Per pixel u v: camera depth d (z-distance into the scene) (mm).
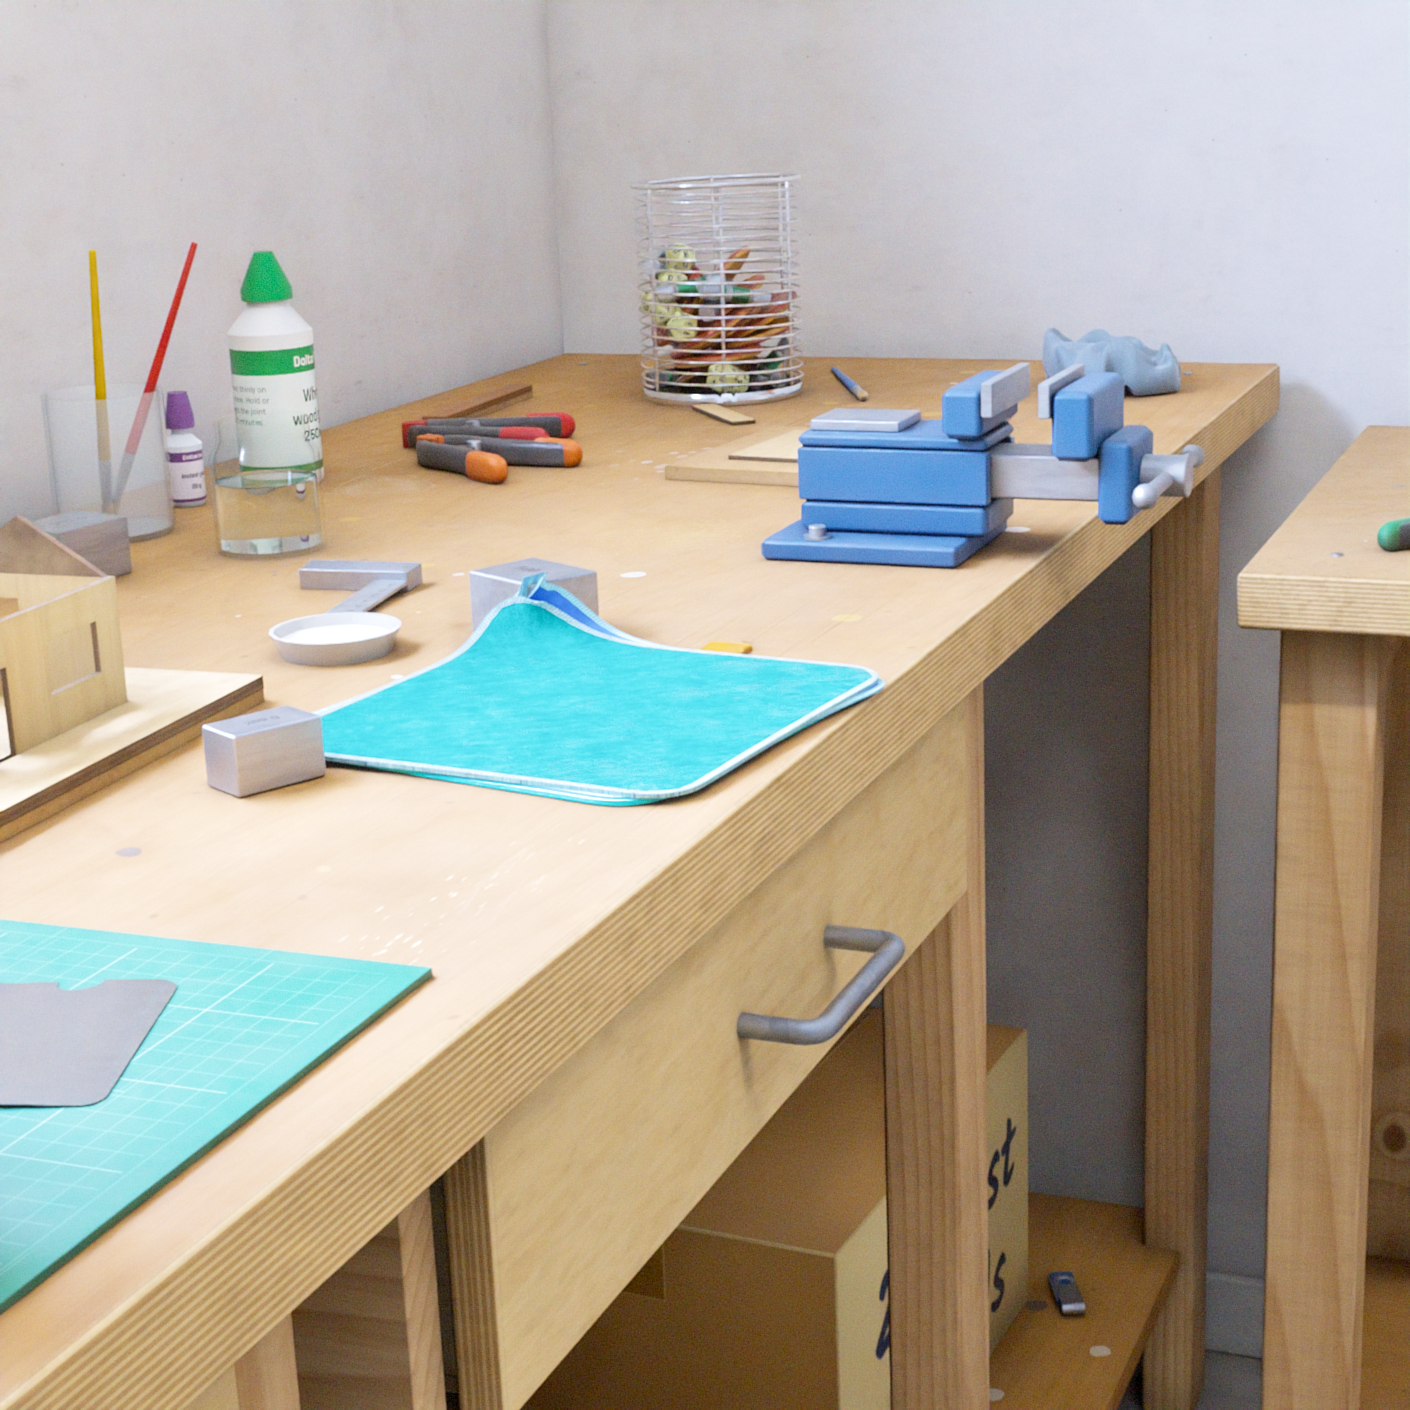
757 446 1600
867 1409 1685
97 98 1569
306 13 1789
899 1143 1381
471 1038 721
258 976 755
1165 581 1936
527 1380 797
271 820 915
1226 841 2111
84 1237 595
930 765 1170
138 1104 668
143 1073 688
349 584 1287
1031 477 1282
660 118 2131
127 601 1284
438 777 955
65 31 1535
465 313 2046
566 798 923
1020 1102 1952
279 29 1758
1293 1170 1600
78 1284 578
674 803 916
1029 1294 2026
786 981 1002
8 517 1515
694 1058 914
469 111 2028
